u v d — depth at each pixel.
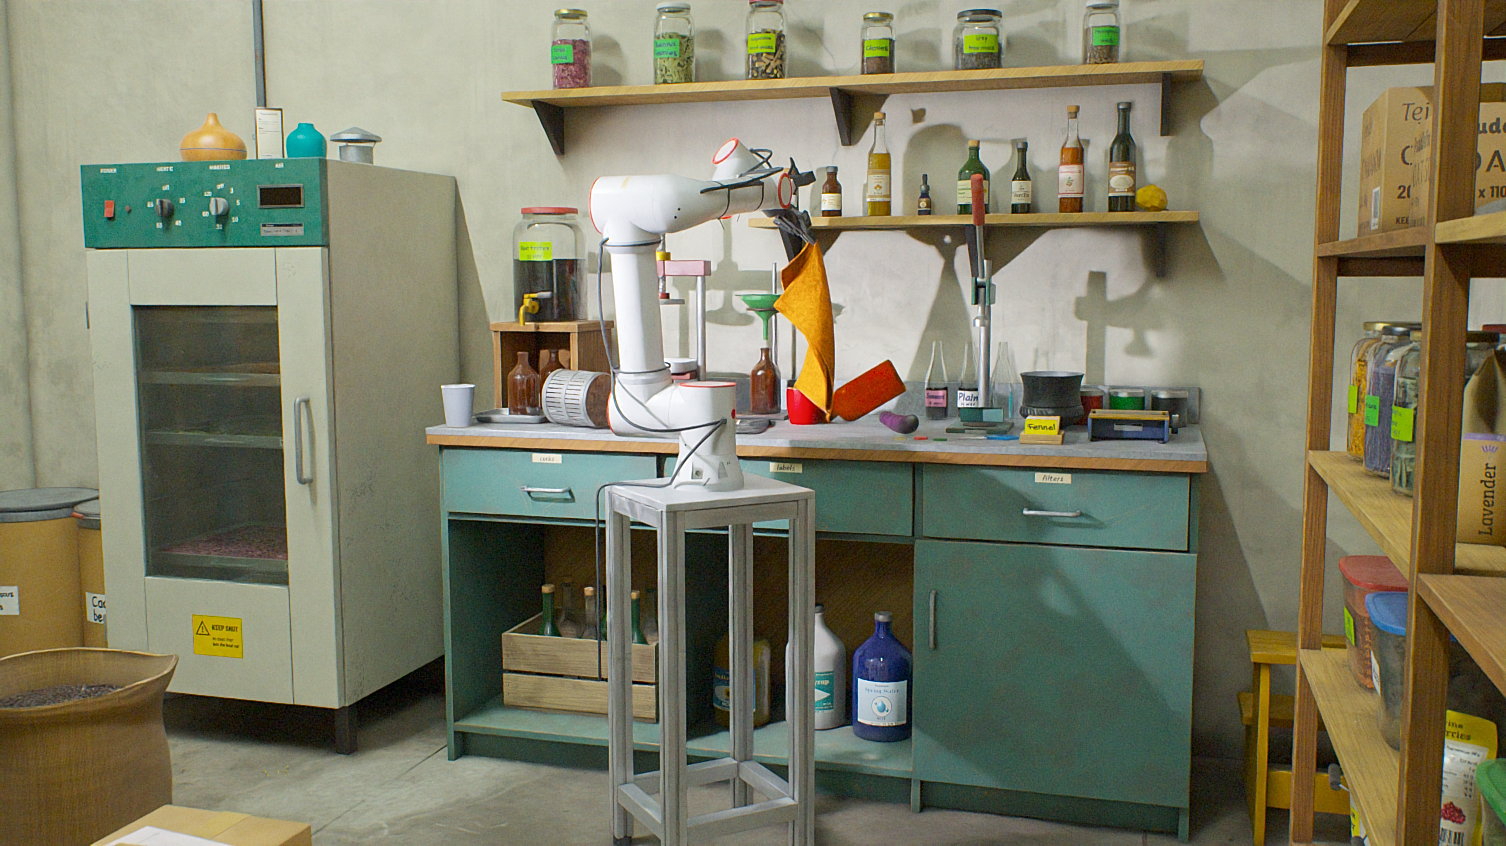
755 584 3.680
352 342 3.352
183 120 4.065
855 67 3.469
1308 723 2.622
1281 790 2.864
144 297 3.379
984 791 3.048
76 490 4.231
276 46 3.948
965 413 3.217
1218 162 3.243
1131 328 3.341
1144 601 2.835
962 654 2.959
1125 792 2.889
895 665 3.198
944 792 3.075
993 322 3.436
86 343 4.255
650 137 3.647
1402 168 2.134
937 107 3.420
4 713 2.062
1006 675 2.936
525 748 3.375
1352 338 3.199
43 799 2.101
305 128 3.711
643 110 3.645
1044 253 3.382
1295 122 3.185
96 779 2.140
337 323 3.288
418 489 3.676
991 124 3.386
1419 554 1.510
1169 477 2.795
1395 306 3.165
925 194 3.320
